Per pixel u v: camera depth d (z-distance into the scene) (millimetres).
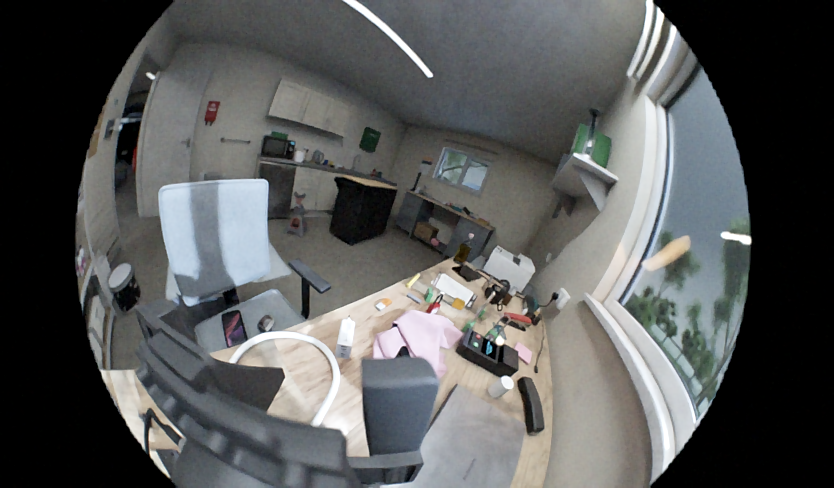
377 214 2557
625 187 380
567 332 487
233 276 440
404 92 2130
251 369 59
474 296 759
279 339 271
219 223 351
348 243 2342
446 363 384
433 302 581
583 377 251
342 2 428
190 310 361
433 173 3644
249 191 427
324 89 1995
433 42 902
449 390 309
